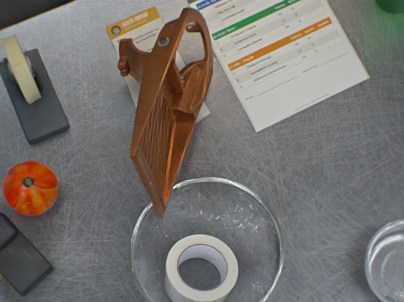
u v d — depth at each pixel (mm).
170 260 1716
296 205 1814
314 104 1856
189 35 1886
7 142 1840
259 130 1845
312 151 1836
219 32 1887
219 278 1784
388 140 1841
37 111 1834
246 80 1866
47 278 1785
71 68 1872
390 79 1867
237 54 1877
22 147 1838
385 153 1835
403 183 1823
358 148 1837
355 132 1844
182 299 1705
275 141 1840
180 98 1806
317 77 1867
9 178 1735
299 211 1811
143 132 1608
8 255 1757
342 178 1825
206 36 1827
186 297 1692
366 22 1892
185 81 1828
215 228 1804
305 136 1842
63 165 1830
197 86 1825
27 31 1888
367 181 1824
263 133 1844
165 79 1779
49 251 1795
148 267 1750
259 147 1838
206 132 1844
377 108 1854
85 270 1788
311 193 1819
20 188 1716
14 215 1810
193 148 1837
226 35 1886
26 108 1836
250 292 1779
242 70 1870
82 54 1878
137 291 1779
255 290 1740
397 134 1843
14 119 1850
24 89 1734
